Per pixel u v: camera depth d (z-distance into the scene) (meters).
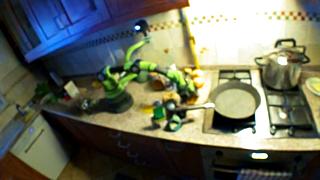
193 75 1.003
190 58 1.057
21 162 1.217
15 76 1.561
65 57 1.604
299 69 0.560
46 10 0.775
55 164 1.630
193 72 1.005
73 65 1.653
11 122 1.492
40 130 1.492
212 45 0.925
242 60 0.909
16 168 1.145
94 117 1.036
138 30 0.881
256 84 0.802
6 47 1.394
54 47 1.021
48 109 1.398
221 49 0.919
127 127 0.866
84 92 1.402
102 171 1.646
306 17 0.546
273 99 0.680
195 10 0.808
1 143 1.164
